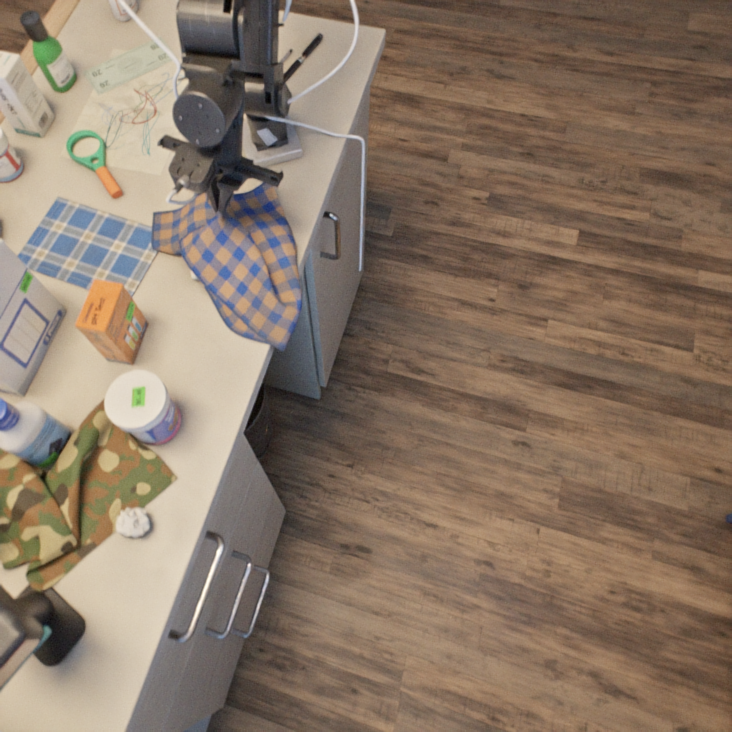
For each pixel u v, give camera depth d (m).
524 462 1.681
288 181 0.984
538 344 1.823
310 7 2.465
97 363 0.867
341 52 1.095
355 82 1.064
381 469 1.691
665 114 2.151
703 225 1.962
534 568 1.570
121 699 0.695
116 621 0.727
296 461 1.712
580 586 1.548
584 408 1.735
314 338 1.424
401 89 2.266
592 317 1.850
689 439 1.687
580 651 1.491
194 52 0.712
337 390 1.793
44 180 1.007
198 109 0.674
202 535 0.778
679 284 1.881
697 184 2.026
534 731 1.430
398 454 1.706
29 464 0.789
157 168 1.007
